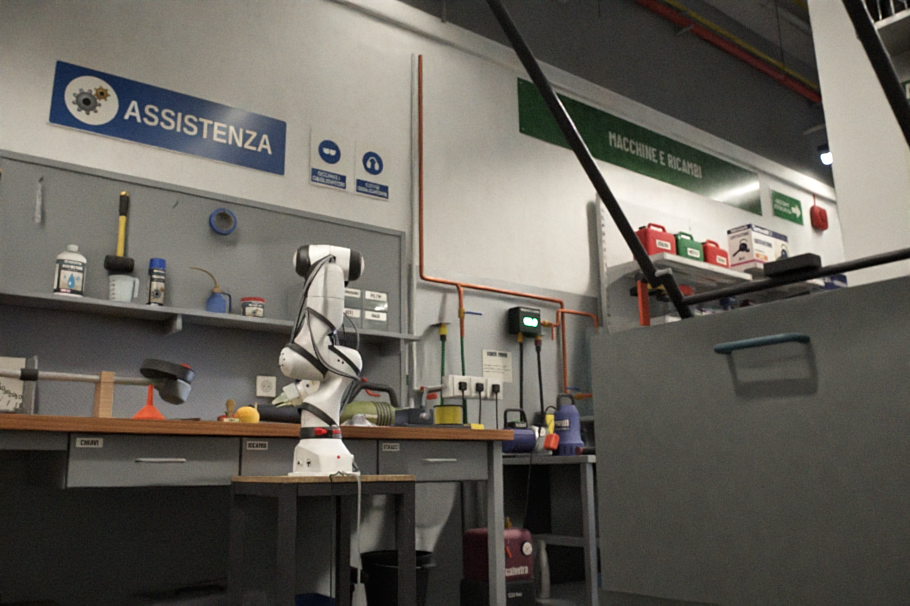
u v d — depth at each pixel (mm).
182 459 2207
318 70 3673
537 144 4536
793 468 1009
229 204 3233
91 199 2904
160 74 3177
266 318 3045
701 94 5785
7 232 2684
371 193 3727
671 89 5539
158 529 2850
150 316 2879
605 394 1286
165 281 3007
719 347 1076
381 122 3851
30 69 2857
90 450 2097
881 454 920
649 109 5318
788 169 6436
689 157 5507
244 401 3138
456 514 3693
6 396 2559
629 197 4991
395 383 3584
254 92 3438
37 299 2570
